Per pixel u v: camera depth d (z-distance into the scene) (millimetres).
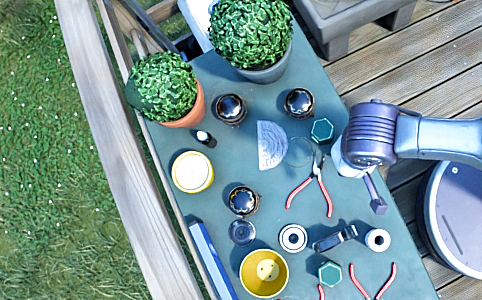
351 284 837
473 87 1553
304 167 905
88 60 887
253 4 706
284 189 905
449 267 1323
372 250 841
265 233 896
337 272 799
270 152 927
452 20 1621
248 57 747
